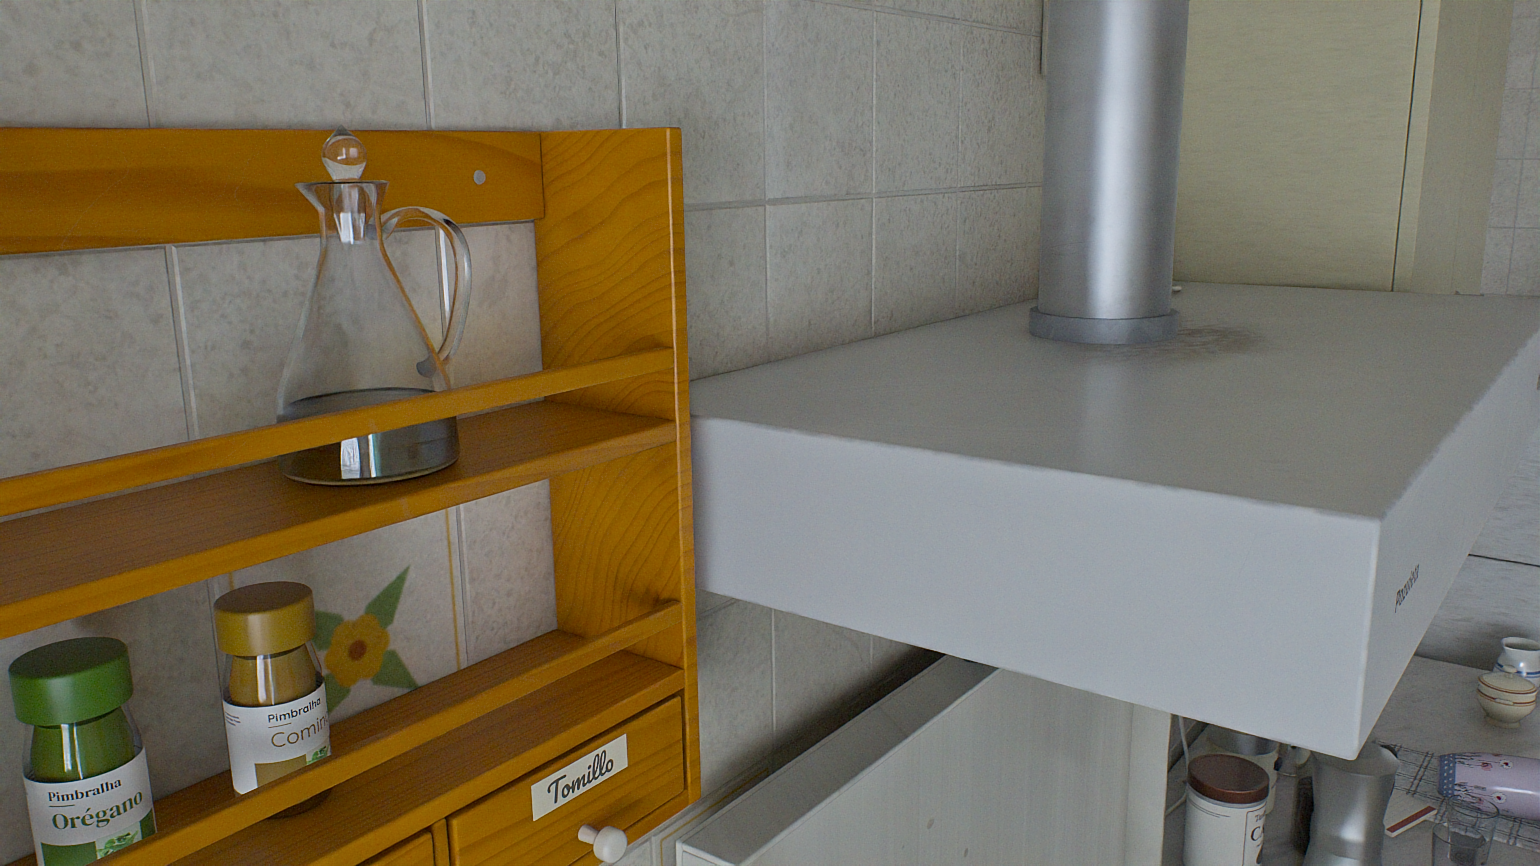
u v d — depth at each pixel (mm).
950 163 1108
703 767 918
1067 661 611
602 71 745
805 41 908
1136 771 1579
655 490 693
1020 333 1041
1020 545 615
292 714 541
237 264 571
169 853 463
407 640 679
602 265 685
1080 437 661
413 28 632
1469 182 1558
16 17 484
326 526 500
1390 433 660
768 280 908
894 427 692
